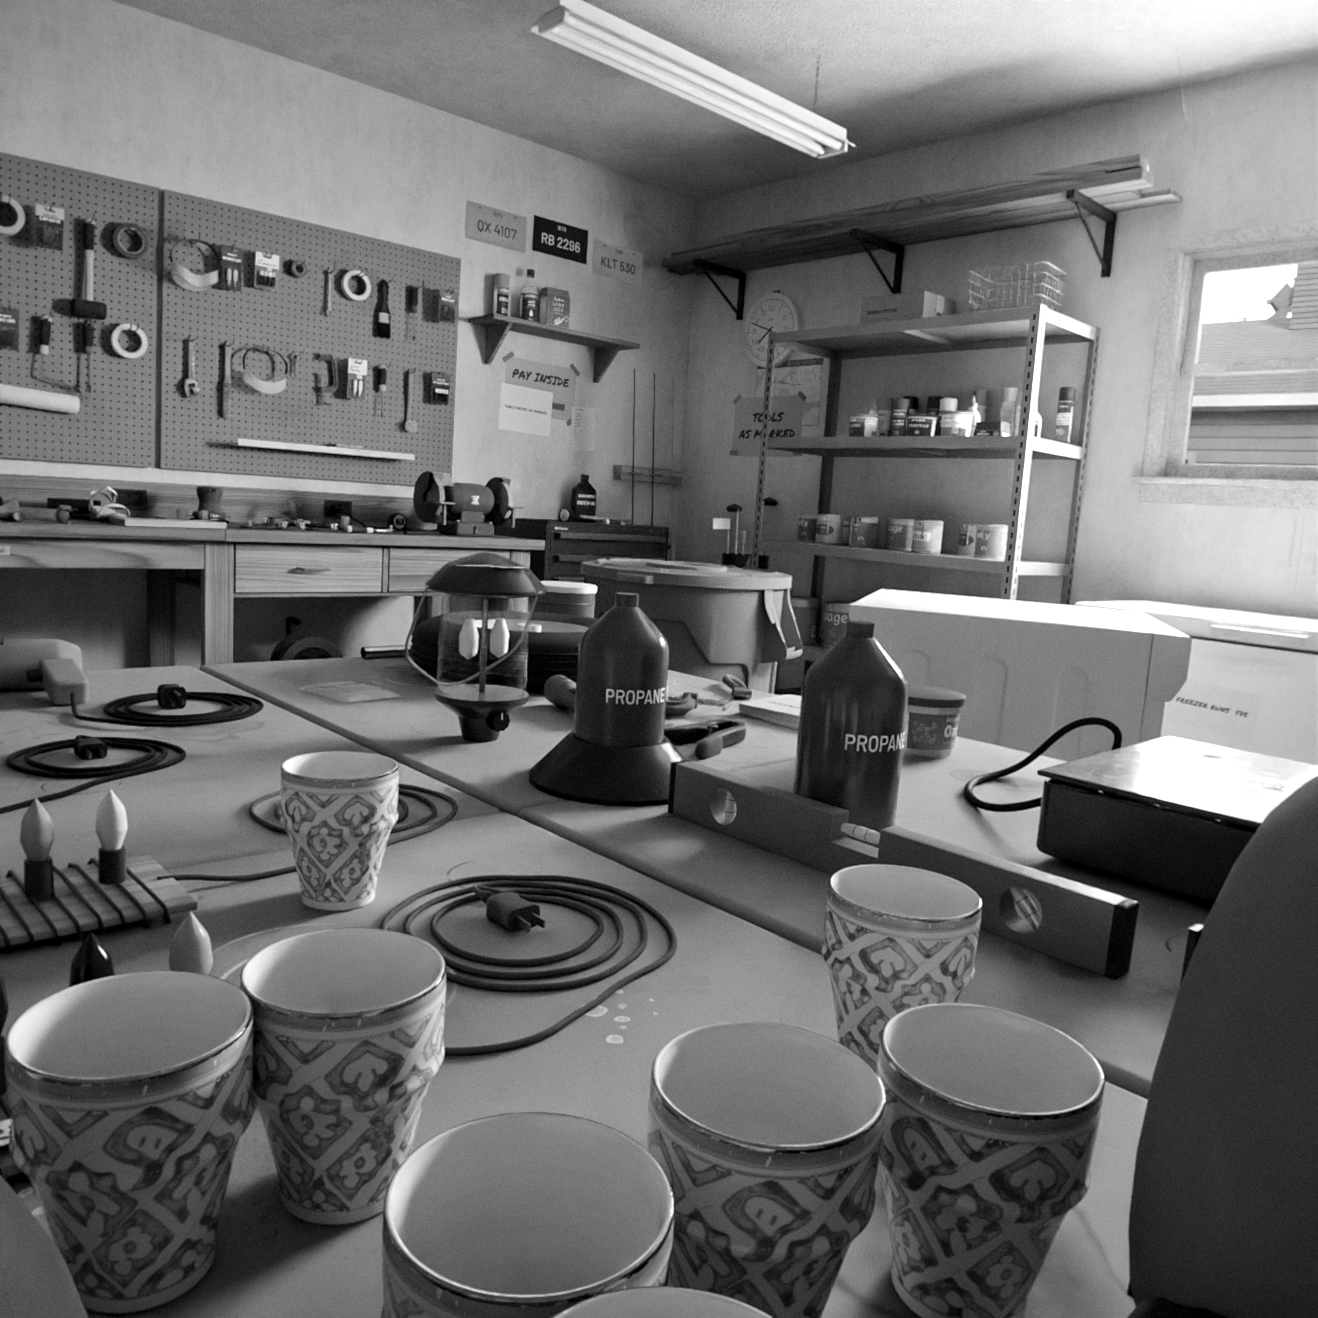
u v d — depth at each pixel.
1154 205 3.427
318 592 3.365
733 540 5.004
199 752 1.110
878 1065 0.380
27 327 3.201
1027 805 1.018
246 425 3.721
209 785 0.991
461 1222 0.314
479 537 3.752
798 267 4.622
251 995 0.384
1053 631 1.949
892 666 0.918
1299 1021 0.237
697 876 0.834
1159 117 3.424
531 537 4.218
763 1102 0.391
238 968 0.617
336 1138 0.388
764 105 3.193
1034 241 3.786
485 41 3.422
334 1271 0.378
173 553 3.024
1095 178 3.297
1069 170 3.400
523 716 1.418
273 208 3.687
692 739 1.317
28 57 3.099
